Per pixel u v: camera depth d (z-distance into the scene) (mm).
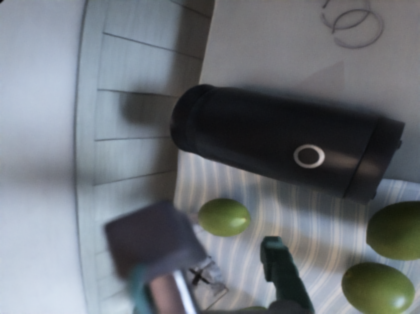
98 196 413
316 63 238
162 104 439
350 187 164
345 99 227
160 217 71
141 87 393
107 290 521
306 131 173
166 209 73
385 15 189
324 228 260
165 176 521
